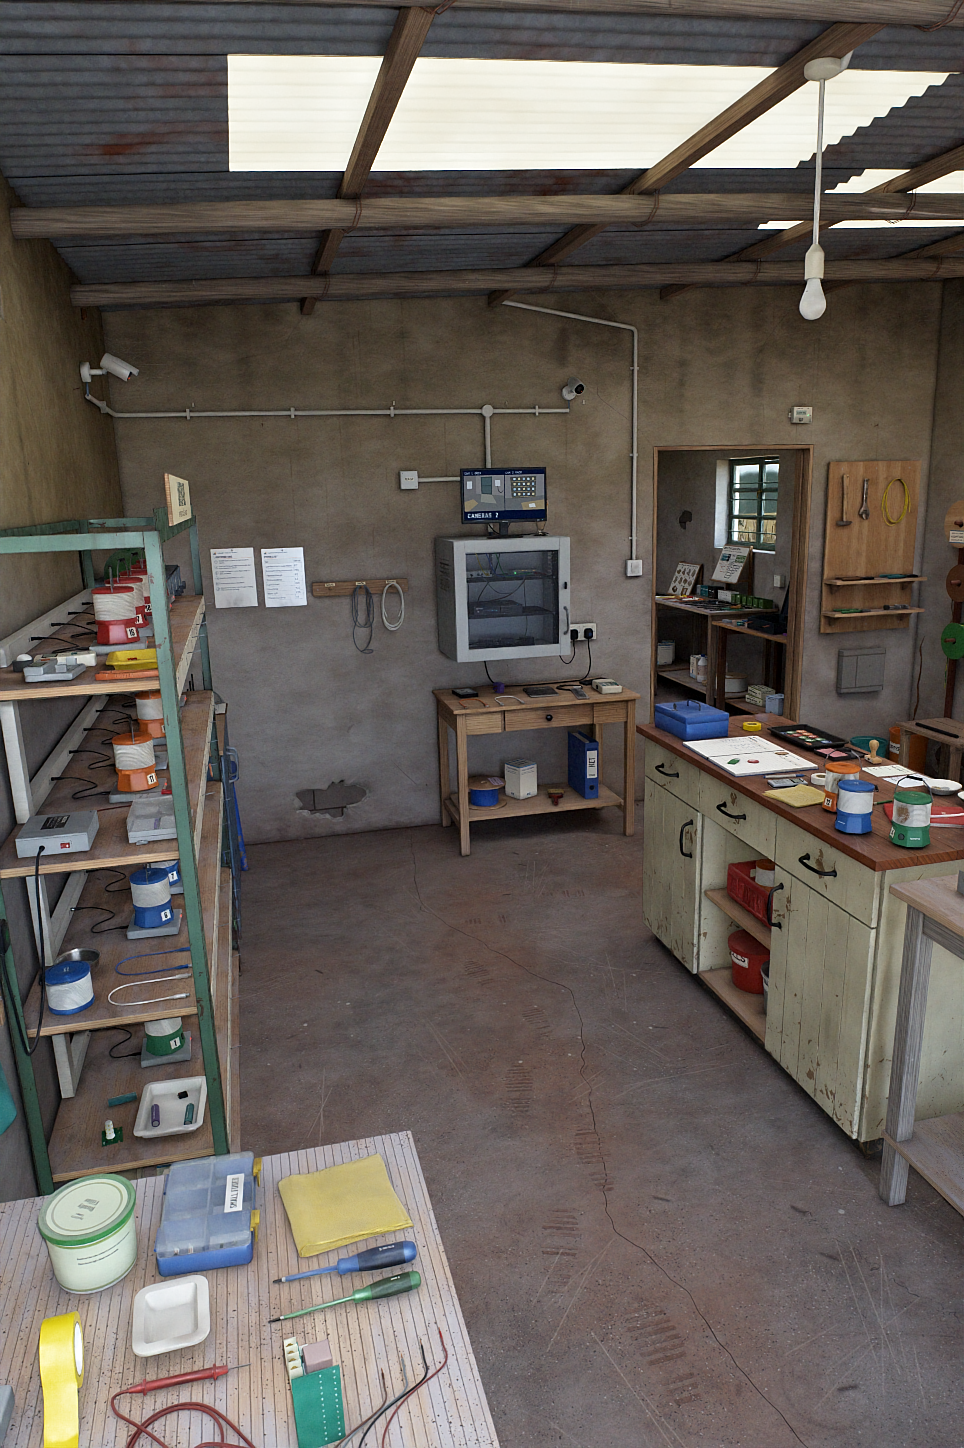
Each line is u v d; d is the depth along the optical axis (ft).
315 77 6.914
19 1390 3.317
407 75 6.510
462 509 15.424
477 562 16.743
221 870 11.897
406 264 13.179
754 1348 6.718
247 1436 3.140
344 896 14.634
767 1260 7.497
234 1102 9.151
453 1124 9.263
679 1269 7.439
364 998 11.643
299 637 16.301
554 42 6.607
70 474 10.548
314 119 7.668
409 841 16.874
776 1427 6.131
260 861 16.128
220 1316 3.619
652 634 17.920
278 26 6.122
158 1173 7.411
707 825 10.957
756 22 6.601
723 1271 7.405
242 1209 4.013
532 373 16.236
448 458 16.220
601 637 17.684
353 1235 3.974
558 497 16.856
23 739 7.380
